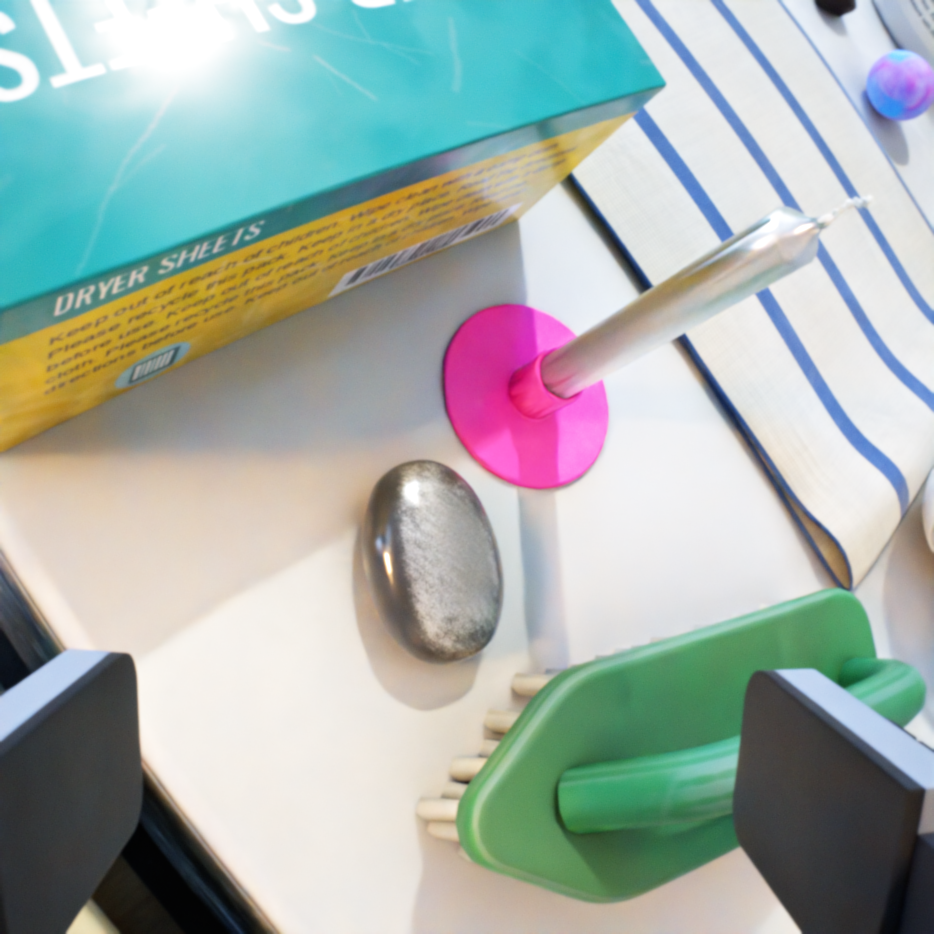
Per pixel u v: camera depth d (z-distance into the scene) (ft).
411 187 0.584
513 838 0.599
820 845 0.246
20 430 0.585
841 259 1.111
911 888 0.199
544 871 0.604
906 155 1.329
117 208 0.440
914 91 1.227
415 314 0.801
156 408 0.671
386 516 0.682
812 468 0.957
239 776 0.629
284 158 0.493
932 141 1.397
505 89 0.588
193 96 0.476
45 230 0.426
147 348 0.589
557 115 0.606
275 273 0.598
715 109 1.068
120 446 0.651
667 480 0.889
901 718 0.646
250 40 0.504
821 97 1.199
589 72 0.634
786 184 1.097
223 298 0.584
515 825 0.603
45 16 0.445
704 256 0.595
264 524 0.689
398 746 0.692
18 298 0.416
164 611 0.636
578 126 0.659
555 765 0.629
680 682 0.699
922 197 1.315
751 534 0.927
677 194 0.984
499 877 0.700
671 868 0.652
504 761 0.617
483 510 0.723
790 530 0.957
